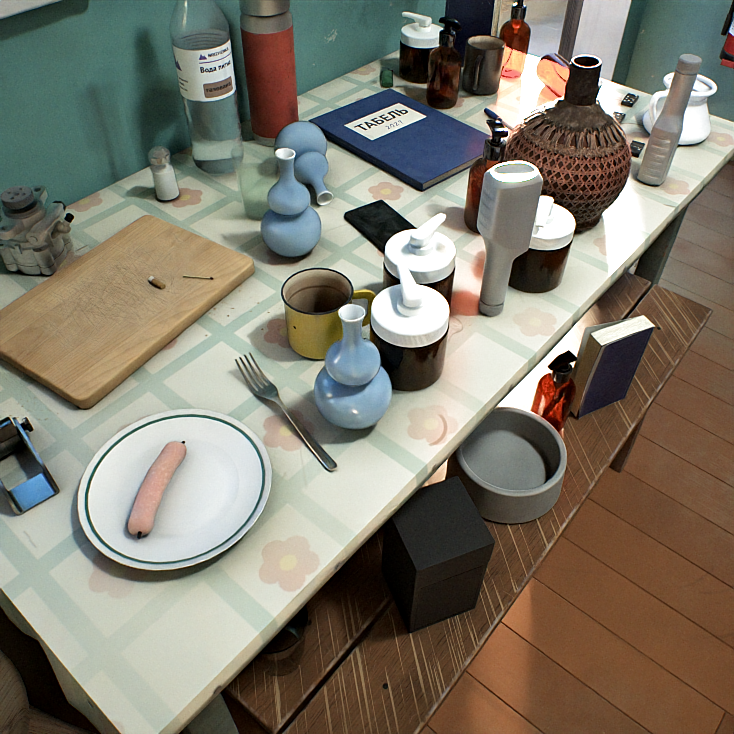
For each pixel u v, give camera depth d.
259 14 1.068
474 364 0.857
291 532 0.691
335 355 0.719
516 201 0.781
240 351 0.870
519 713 1.268
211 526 0.685
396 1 1.487
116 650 0.604
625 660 1.336
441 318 0.772
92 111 1.067
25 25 0.925
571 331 1.354
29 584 0.647
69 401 0.806
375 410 0.744
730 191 2.551
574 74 0.934
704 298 2.111
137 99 1.119
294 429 0.783
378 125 1.260
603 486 1.624
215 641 0.612
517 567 1.000
